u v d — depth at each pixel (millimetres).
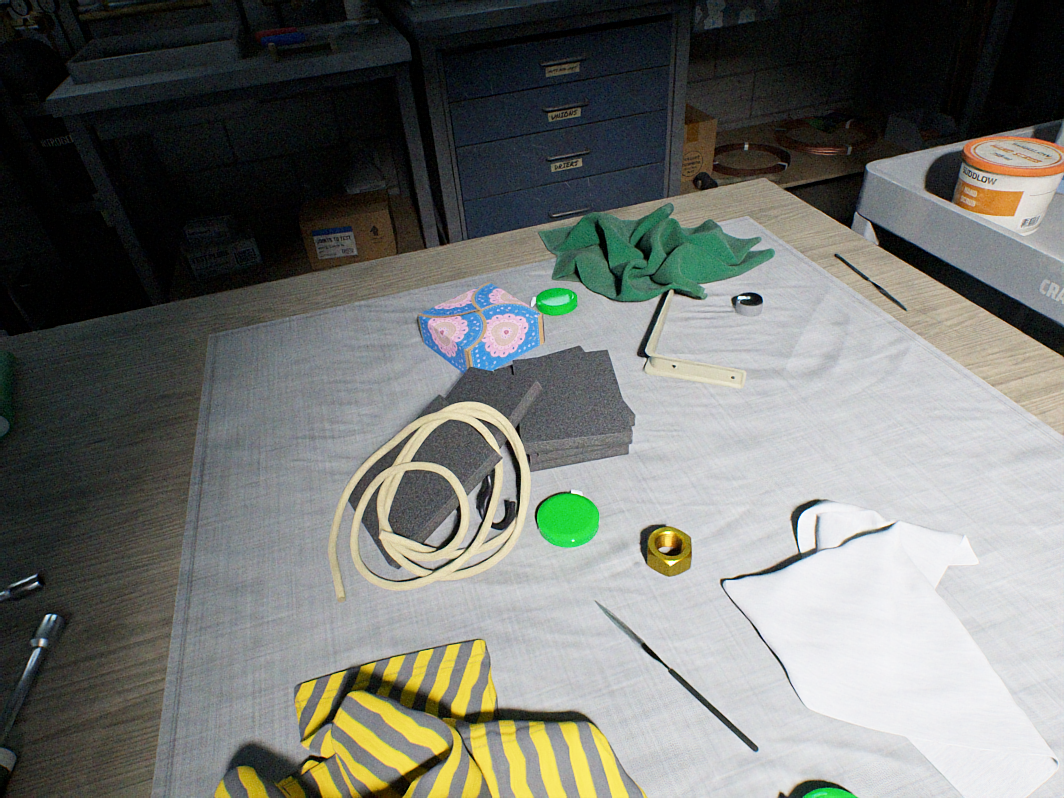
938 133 2723
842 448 594
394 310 843
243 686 466
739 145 2828
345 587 523
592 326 778
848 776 391
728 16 2067
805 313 762
